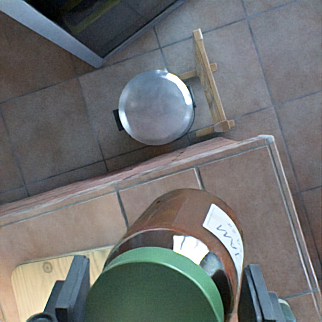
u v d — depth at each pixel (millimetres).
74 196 568
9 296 579
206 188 543
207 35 1524
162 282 187
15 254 574
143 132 1164
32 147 1617
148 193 550
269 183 535
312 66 1497
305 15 1487
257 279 194
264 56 1510
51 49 1583
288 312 501
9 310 581
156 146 1570
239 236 261
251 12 1504
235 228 260
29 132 1614
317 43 1490
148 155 1576
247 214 540
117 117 1186
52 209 566
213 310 184
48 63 1588
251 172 536
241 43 1515
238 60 1520
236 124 1537
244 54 1516
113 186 556
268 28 1502
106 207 557
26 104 1607
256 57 1513
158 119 1149
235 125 1537
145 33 1545
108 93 1574
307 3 1483
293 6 1489
